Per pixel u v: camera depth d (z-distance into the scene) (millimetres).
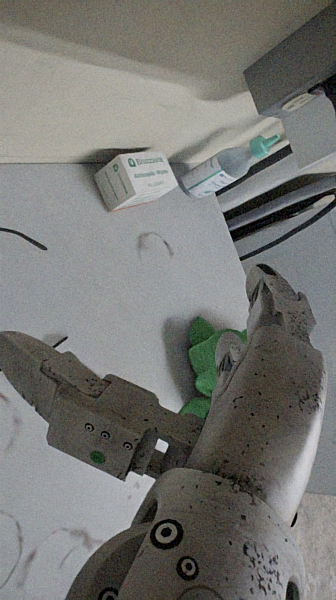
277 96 395
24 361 160
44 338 394
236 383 146
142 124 447
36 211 425
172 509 104
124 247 502
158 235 553
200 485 110
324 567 2194
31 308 393
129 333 472
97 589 88
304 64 372
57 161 461
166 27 297
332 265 867
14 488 340
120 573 92
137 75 346
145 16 278
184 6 282
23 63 279
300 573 107
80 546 368
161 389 485
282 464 126
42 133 384
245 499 109
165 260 550
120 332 463
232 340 273
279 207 771
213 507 104
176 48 328
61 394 144
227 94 452
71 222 453
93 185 491
